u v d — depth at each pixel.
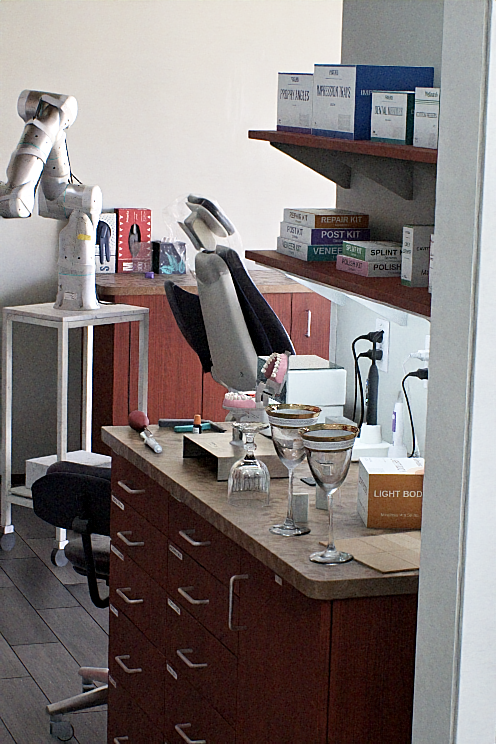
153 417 7.185
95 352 7.346
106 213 7.419
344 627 3.040
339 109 3.796
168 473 3.749
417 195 3.941
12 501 6.455
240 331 6.091
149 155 7.522
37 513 4.491
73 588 6.077
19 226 7.395
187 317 6.476
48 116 6.013
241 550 3.390
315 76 3.923
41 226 7.424
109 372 7.154
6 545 6.508
